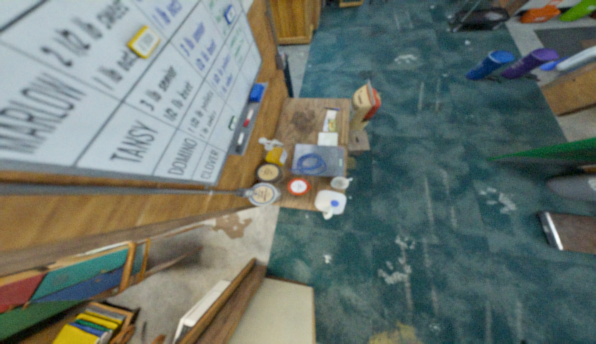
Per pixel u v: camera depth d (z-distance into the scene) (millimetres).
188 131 353
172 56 292
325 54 2560
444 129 1797
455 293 1243
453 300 1229
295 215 1625
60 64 172
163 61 278
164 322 1402
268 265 1478
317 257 1455
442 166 1638
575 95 1584
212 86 407
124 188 238
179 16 294
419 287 1284
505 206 1431
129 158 248
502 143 1656
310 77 2393
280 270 1450
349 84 2241
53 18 163
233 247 1577
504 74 1951
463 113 1847
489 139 1689
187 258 1589
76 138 191
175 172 335
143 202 289
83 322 1302
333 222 1555
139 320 1431
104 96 210
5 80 143
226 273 1494
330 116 1052
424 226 1447
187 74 329
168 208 343
